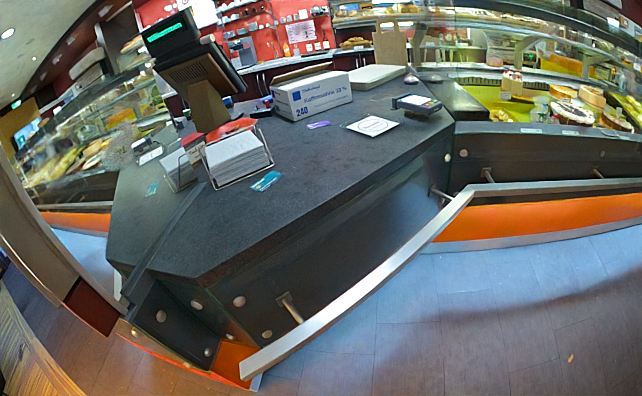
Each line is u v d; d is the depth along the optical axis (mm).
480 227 1207
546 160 770
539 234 1175
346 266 752
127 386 947
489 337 916
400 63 1532
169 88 3661
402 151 678
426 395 801
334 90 1038
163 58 894
